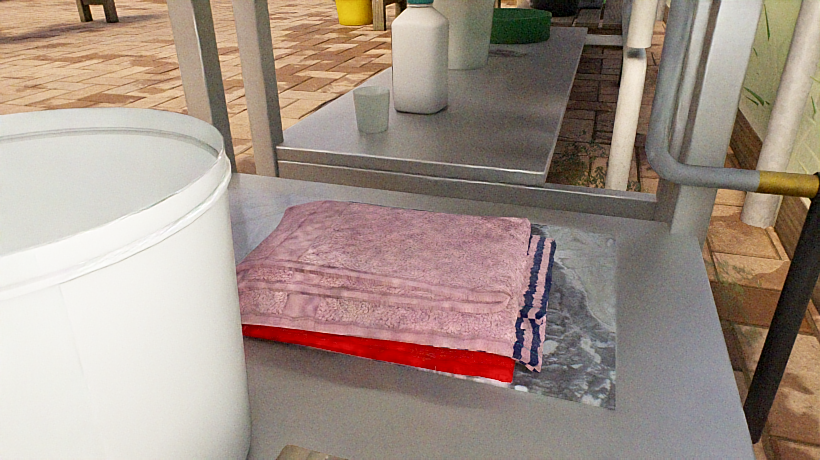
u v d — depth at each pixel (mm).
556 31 1845
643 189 1266
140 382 246
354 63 2548
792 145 1033
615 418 375
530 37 1644
